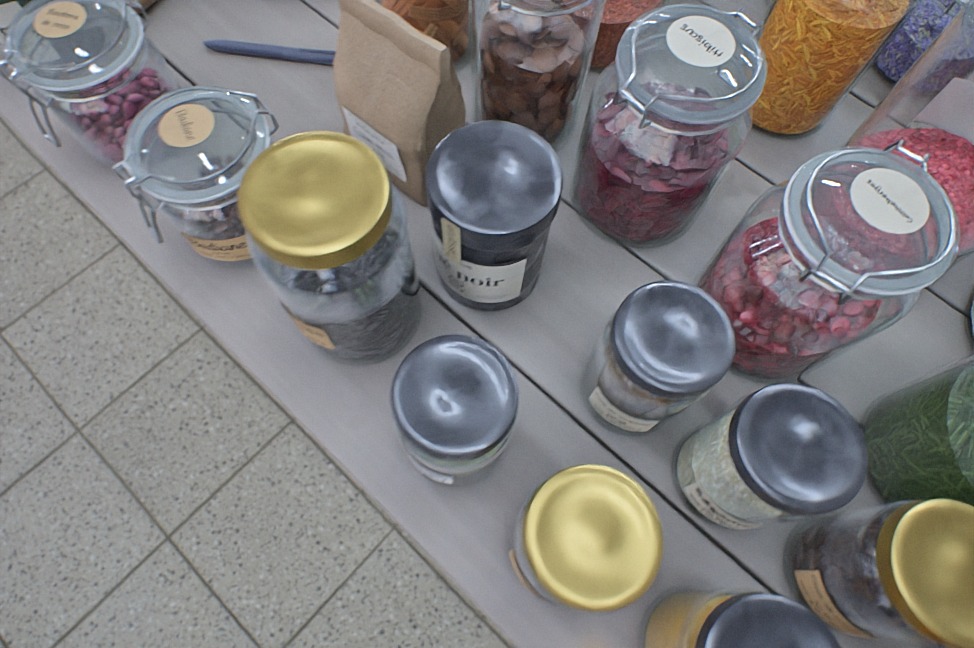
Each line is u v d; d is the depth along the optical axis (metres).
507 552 0.410
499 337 0.471
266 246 0.312
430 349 0.344
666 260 0.501
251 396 1.223
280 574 1.095
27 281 1.310
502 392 0.336
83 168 0.523
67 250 1.342
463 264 0.414
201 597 1.078
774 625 0.293
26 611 1.063
